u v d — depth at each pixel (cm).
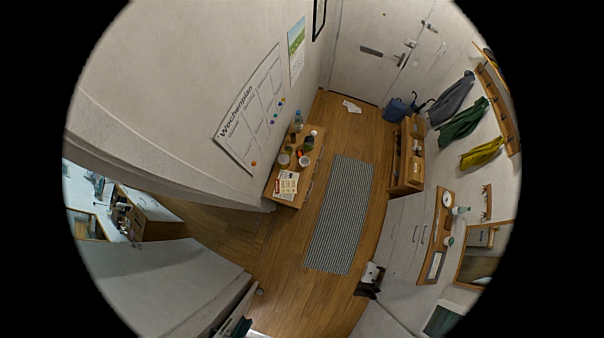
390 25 100.1
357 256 162.8
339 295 147.1
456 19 41.9
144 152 19.4
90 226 56.0
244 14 28.7
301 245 171.6
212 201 56.6
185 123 28.8
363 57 156.8
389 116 205.0
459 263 52.9
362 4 91.6
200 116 32.7
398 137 195.2
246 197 77.9
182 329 38.7
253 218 183.7
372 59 153.5
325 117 223.5
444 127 102.9
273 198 105.6
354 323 128.6
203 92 30.6
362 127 216.6
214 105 36.3
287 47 65.5
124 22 5.9
